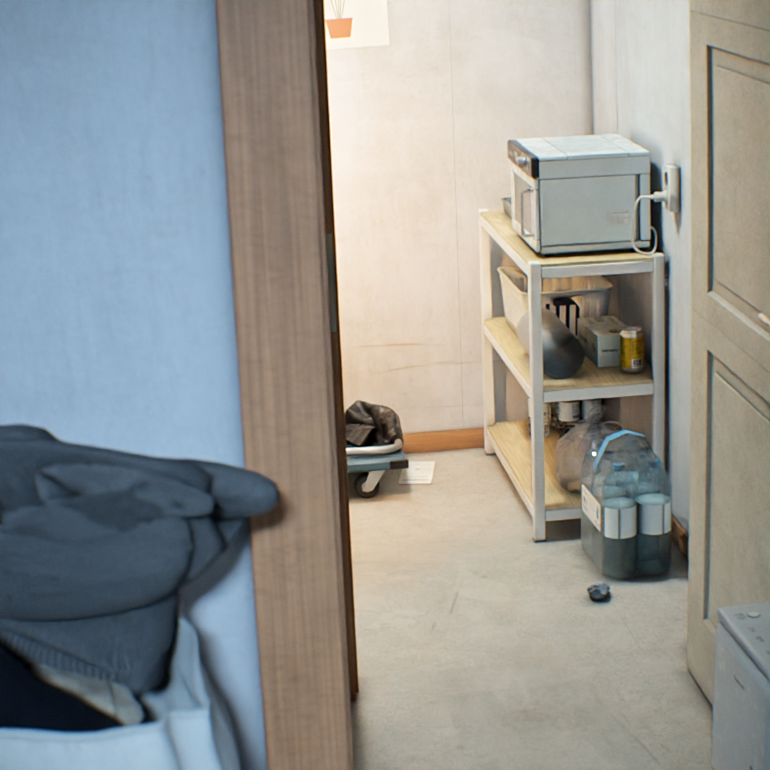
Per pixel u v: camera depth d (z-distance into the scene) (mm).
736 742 2885
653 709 3818
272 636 1227
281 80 1123
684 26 4310
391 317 5480
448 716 3836
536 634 4233
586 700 3878
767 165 3185
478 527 4946
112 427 1183
